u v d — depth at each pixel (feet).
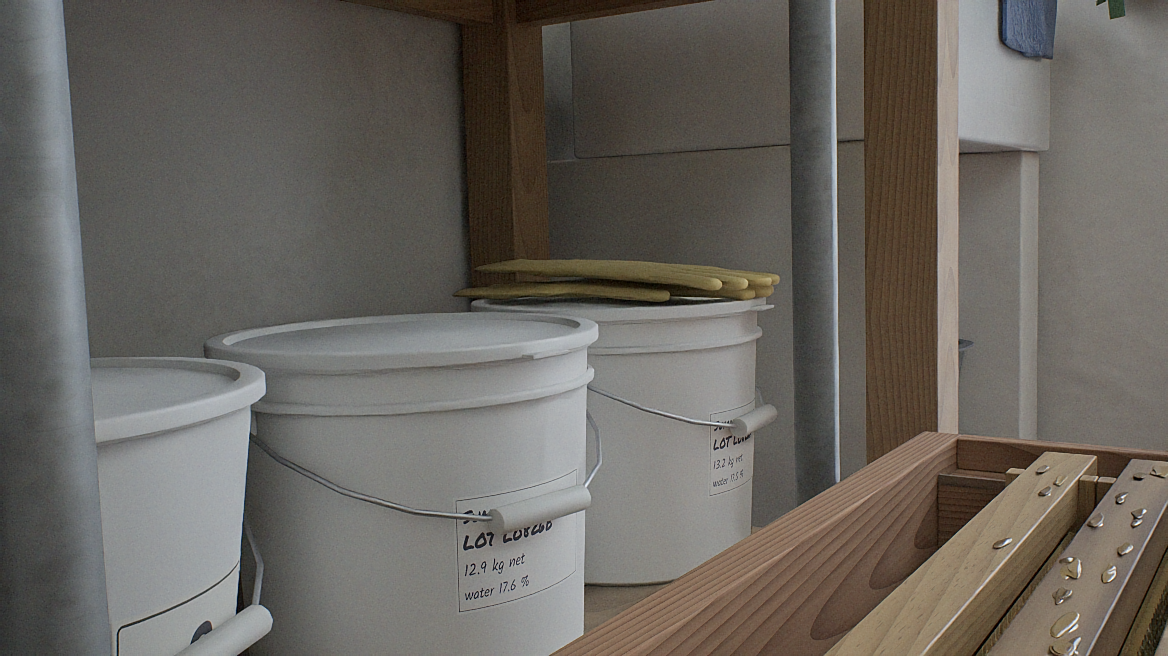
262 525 2.453
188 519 1.779
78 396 0.722
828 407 1.799
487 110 4.317
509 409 2.400
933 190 3.395
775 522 1.322
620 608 3.090
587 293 3.465
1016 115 4.859
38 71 0.694
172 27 3.345
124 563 1.681
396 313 4.168
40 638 0.714
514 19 4.261
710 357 3.245
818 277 1.776
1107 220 5.528
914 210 3.433
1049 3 5.218
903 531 1.551
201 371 2.215
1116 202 5.498
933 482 1.665
